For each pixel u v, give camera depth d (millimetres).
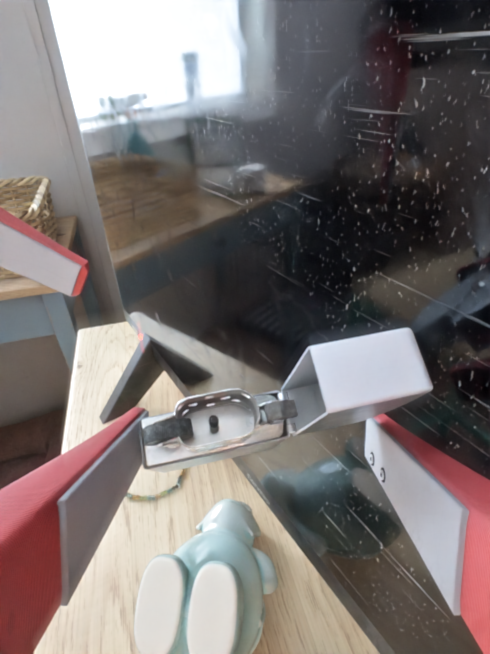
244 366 231
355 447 164
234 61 148
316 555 235
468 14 81
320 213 136
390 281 120
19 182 996
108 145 308
